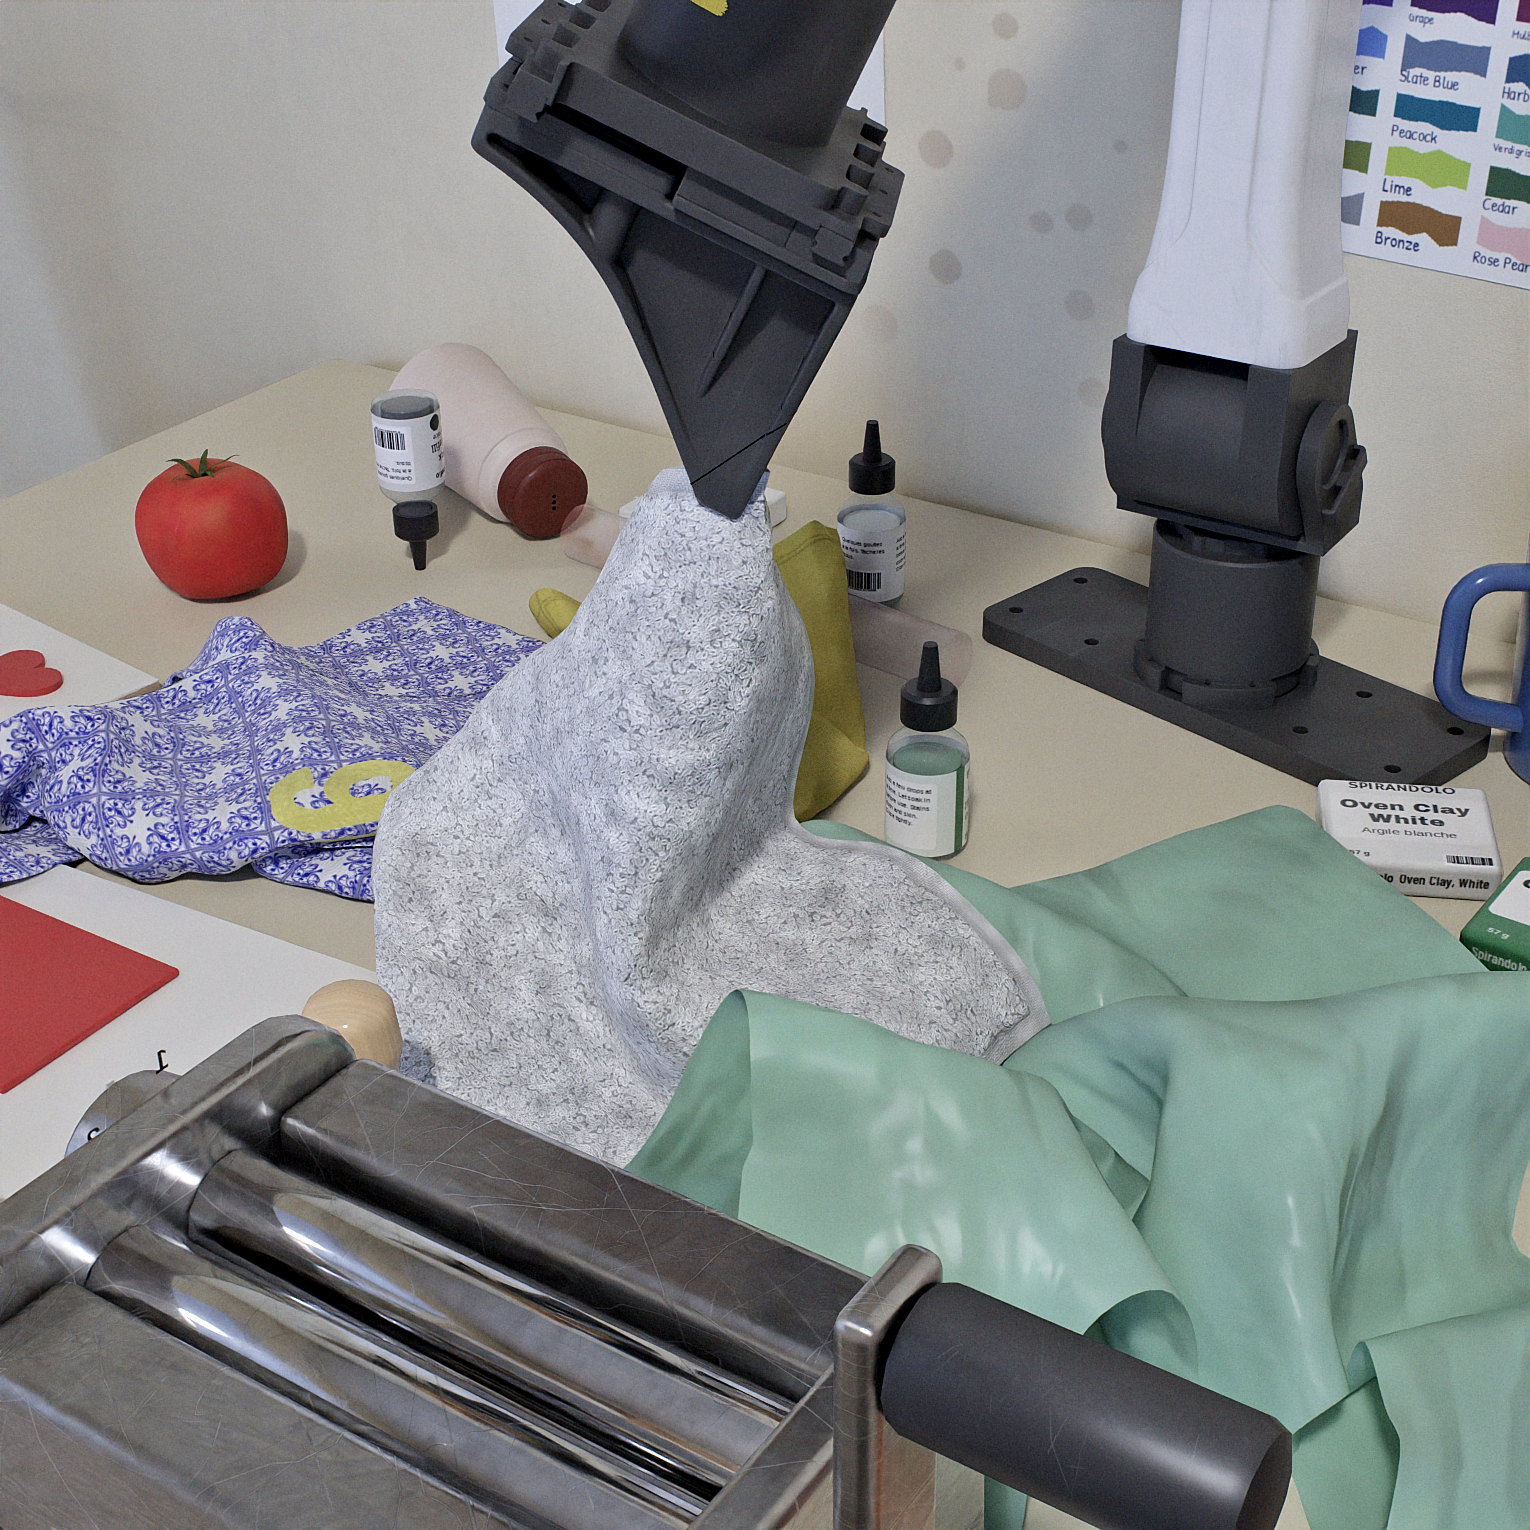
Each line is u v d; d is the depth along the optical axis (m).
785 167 0.544
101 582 1.006
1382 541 0.973
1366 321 0.936
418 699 0.899
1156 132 0.951
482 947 0.677
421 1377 0.426
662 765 0.631
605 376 1.171
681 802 0.634
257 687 0.858
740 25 0.538
